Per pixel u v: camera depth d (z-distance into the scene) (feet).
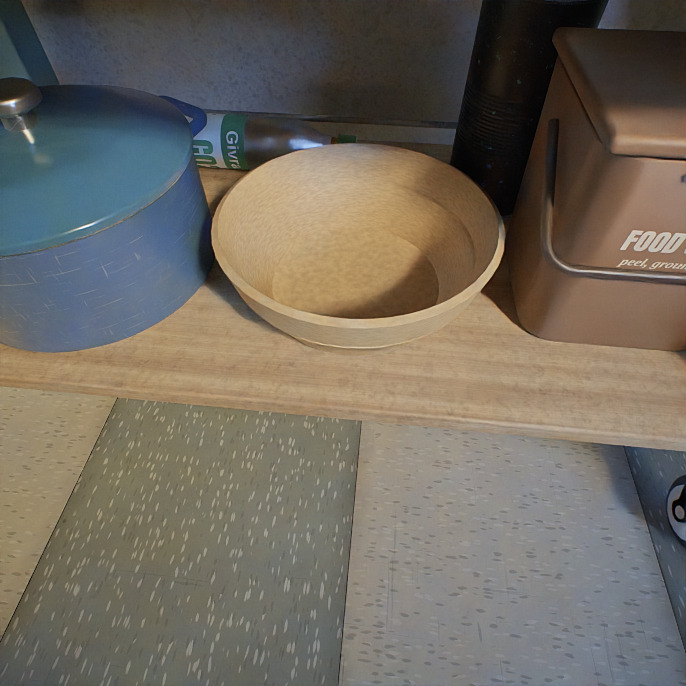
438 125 1.811
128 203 1.025
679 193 0.850
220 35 1.868
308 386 1.181
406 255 1.462
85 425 1.743
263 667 1.274
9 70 1.751
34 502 1.560
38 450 1.679
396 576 1.419
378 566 1.437
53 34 1.932
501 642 1.312
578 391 1.173
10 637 1.317
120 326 1.222
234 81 2.007
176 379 1.194
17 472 1.626
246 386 1.181
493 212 1.197
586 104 0.891
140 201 1.042
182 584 1.404
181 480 1.609
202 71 1.988
